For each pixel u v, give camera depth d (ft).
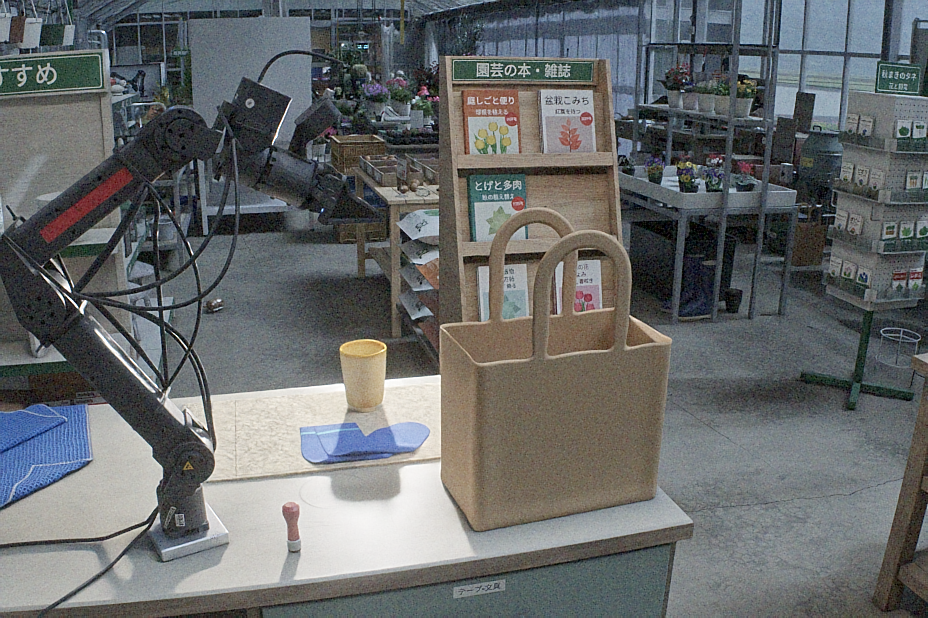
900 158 10.556
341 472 4.032
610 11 32.469
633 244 17.638
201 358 13.239
